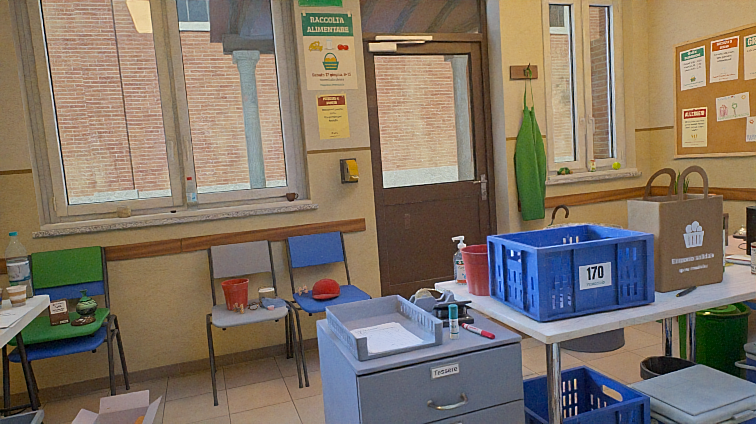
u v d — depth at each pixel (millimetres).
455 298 1880
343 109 3511
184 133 3262
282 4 3422
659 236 1674
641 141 4378
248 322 2861
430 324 1502
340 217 3561
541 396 1881
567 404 1922
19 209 2938
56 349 2589
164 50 3189
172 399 2926
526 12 3922
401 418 1350
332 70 3467
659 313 1511
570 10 4179
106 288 3012
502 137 3983
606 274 1537
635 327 3507
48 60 3024
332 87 3475
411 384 1353
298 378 2957
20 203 2937
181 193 3282
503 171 4018
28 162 2935
